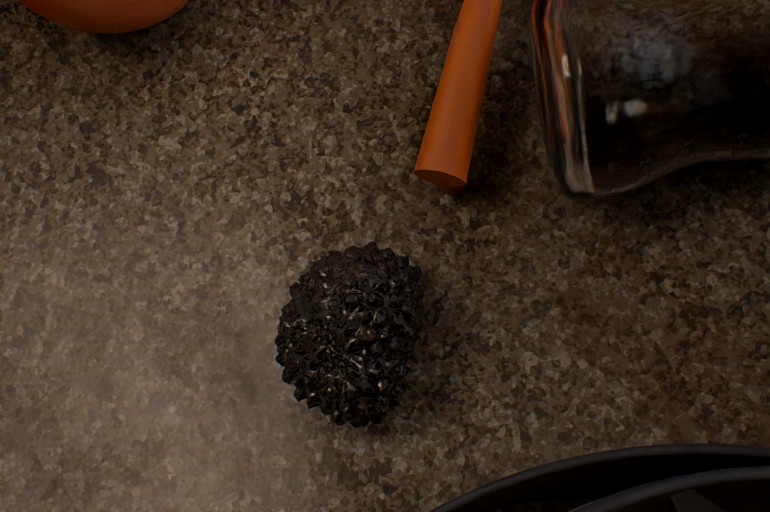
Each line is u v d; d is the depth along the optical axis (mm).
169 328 379
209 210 389
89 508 366
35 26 421
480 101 356
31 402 379
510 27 390
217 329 376
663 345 351
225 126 397
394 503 350
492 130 380
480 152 379
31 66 416
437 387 358
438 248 371
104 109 406
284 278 377
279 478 358
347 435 359
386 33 397
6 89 415
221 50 406
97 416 374
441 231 373
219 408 368
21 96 413
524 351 357
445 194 376
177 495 362
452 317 364
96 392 376
